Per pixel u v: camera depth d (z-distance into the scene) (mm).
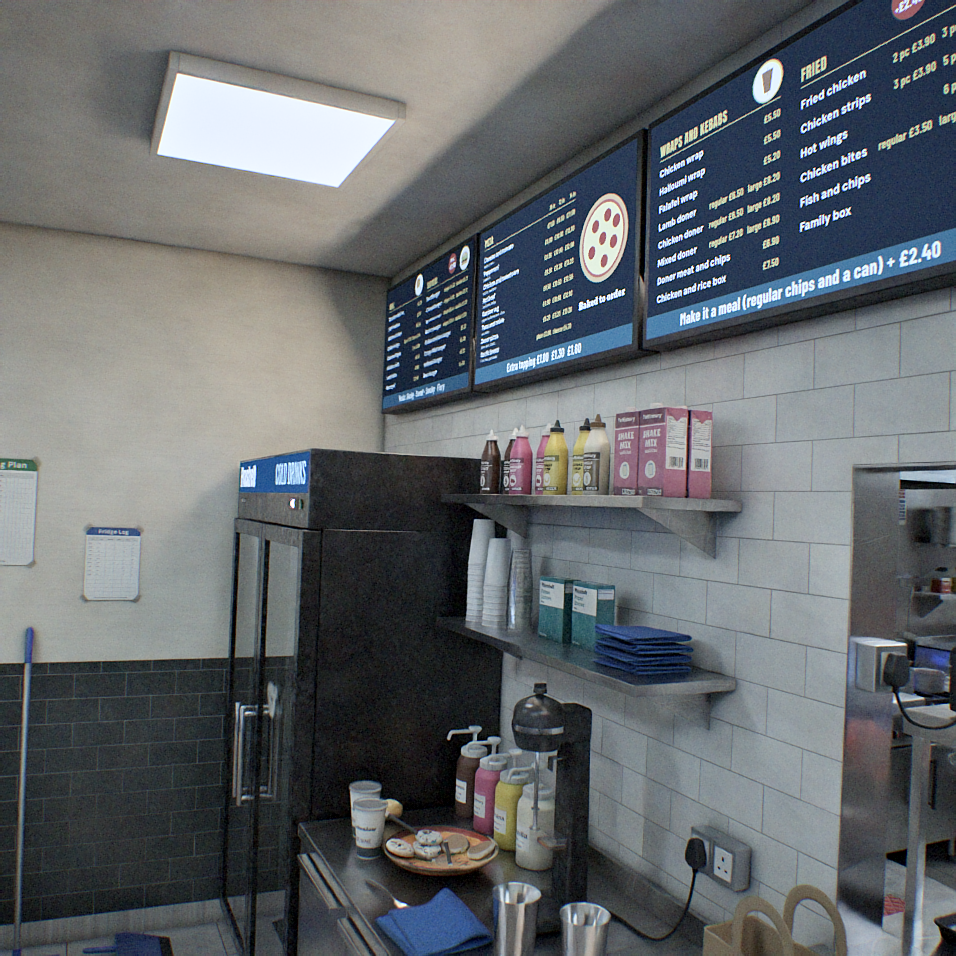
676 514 1875
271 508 3064
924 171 1389
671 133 2021
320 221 3276
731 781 1839
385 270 3944
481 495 2430
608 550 2314
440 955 1785
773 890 1709
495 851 2231
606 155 2278
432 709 2732
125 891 3538
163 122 2326
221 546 3730
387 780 2665
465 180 2806
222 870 3592
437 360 3288
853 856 1576
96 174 2846
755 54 1877
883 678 1547
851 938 1574
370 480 2657
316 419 3914
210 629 3705
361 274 4013
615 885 2163
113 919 3510
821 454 1663
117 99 2289
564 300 2441
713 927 1385
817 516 1664
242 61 2071
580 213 2383
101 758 3511
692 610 1988
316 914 2327
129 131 2496
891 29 1456
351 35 1939
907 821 4371
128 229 3444
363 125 2320
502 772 2434
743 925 1412
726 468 1908
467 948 1818
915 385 1477
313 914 2354
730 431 1902
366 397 4015
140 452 3596
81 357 3504
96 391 3527
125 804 3546
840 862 1562
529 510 2726
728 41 1896
